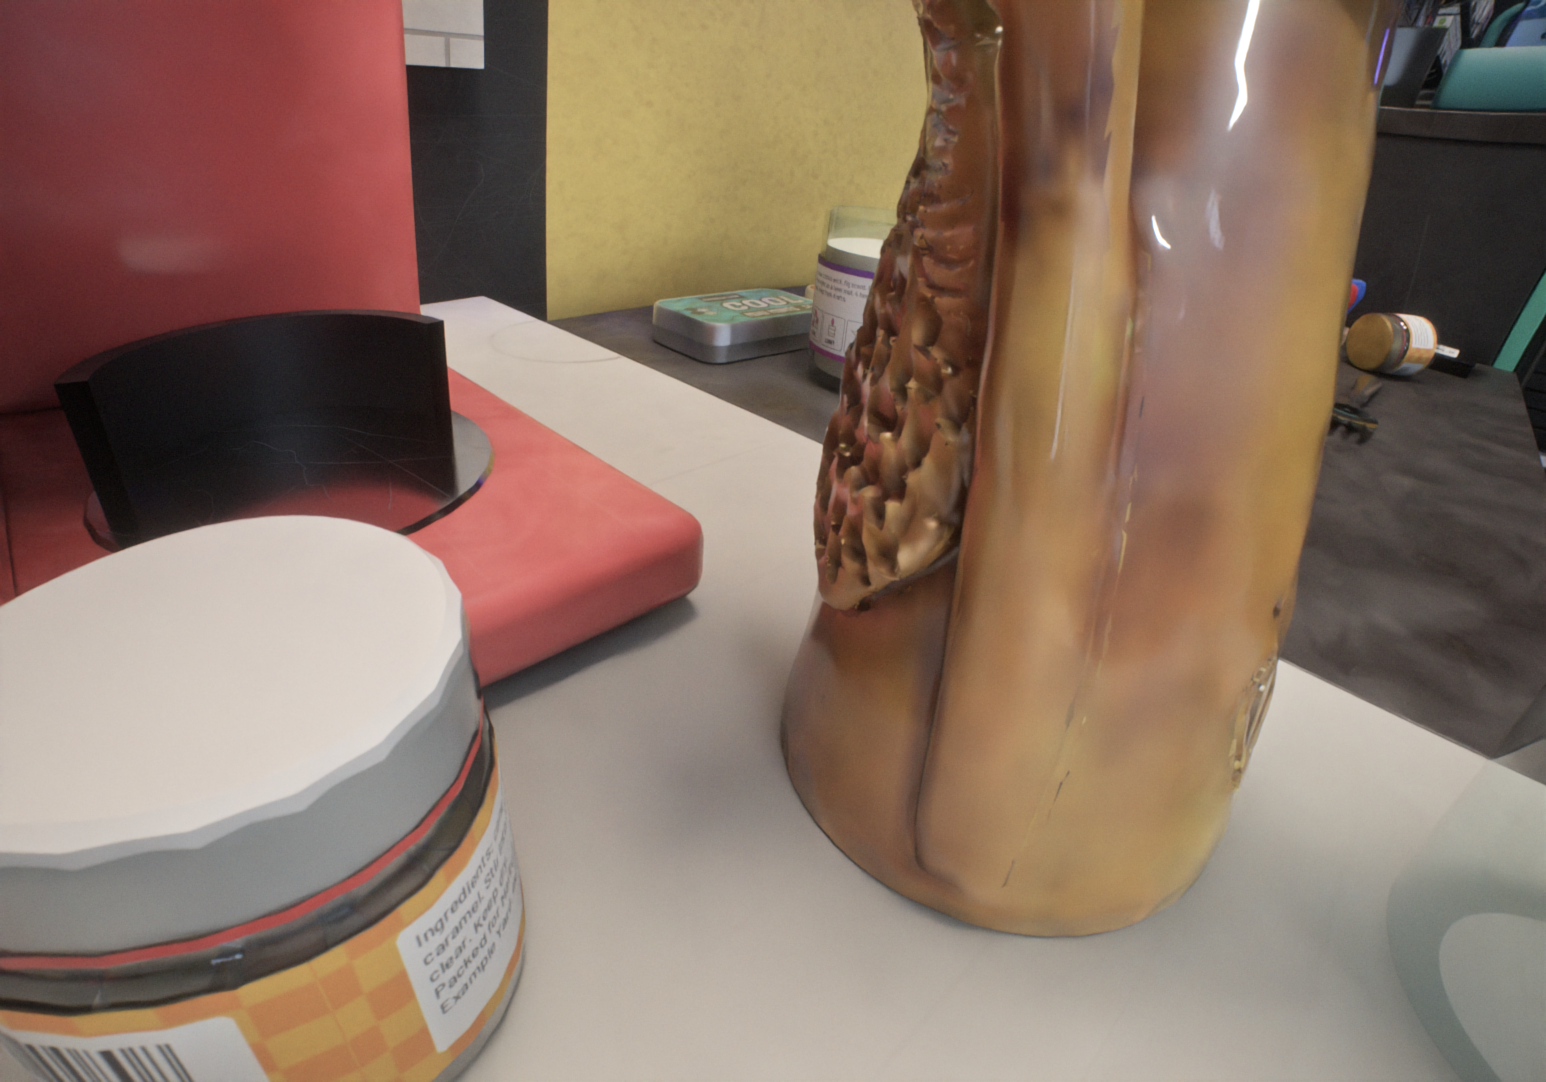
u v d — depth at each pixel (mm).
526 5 355
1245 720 101
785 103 506
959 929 109
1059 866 102
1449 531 313
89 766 51
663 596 160
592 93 403
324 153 198
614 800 124
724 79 462
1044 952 106
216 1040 58
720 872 114
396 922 65
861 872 116
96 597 68
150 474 149
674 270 498
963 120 86
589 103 404
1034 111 70
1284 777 141
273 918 56
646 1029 91
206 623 67
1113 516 85
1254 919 112
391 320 181
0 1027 56
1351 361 607
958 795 98
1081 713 92
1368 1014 99
